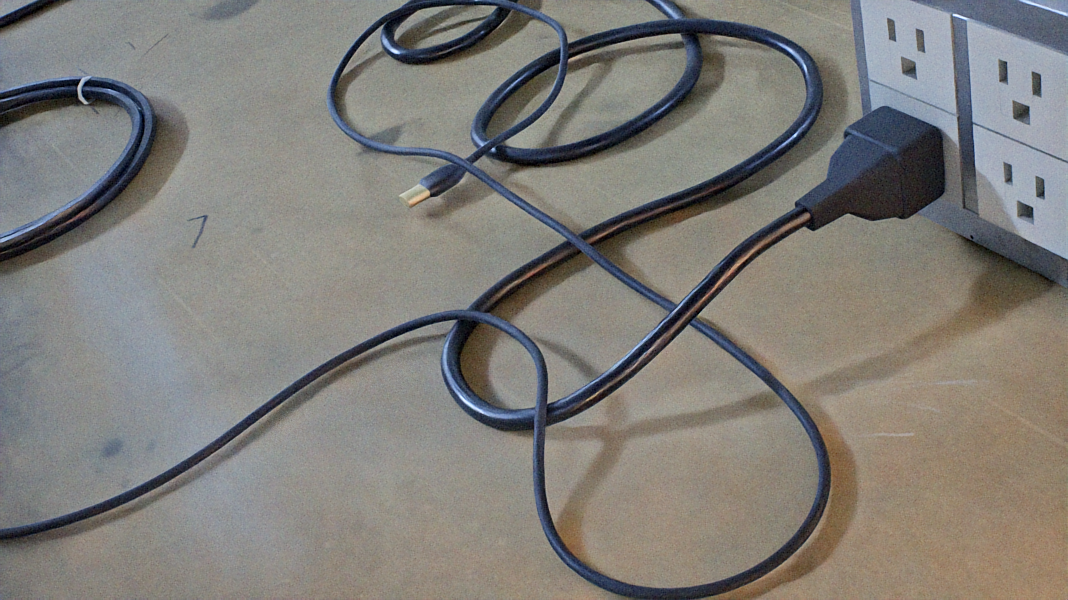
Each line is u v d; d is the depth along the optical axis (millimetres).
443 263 569
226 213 634
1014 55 447
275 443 502
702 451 456
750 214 553
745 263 476
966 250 509
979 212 498
